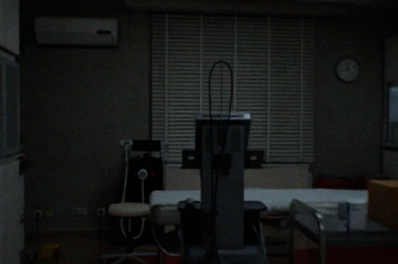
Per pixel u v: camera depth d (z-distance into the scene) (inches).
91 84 194.80
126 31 196.03
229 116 82.23
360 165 209.10
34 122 192.46
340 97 207.40
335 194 127.49
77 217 195.22
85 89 194.56
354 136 208.51
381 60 209.26
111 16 195.20
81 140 194.78
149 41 197.22
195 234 81.20
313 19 202.23
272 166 196.35
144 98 197.45
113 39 189.14
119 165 196.80
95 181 195.78
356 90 208.19
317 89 206.10
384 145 206.12
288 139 201.68
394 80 200.17
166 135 195.37
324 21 205.86
